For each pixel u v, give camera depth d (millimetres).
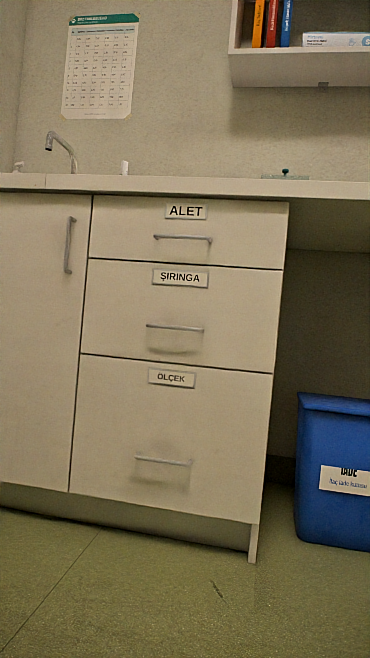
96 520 1146
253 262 997
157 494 1043
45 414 1095
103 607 818
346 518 1121
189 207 1021
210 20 1624
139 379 1049
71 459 1094
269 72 1495
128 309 1053
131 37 1680
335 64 1414
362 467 1106
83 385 1076
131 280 1051
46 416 1095
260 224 994
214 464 1017
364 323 1531
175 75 1650
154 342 1042
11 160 1761
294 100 1570
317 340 1561
